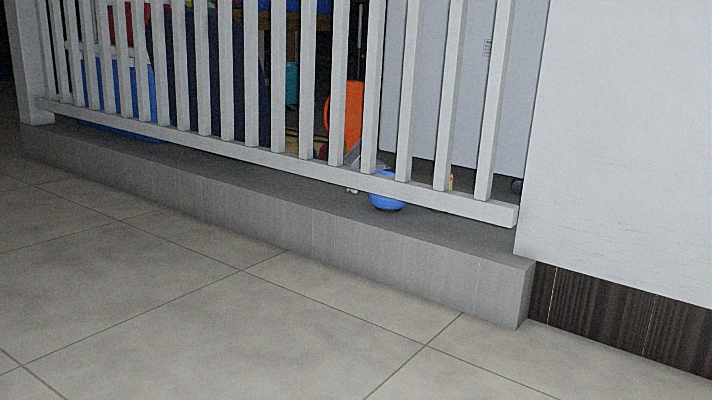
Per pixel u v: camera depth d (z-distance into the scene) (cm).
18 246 167.9
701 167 112.0
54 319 130.0
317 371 116.0
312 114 165.5
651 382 118.1
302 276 158.1
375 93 149.0
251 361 118.1
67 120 273.3
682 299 119.6
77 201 209.0
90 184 229.7
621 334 128.9
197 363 116.5
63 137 241.3
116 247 170.8
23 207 200.0
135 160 213.5
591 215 126.7
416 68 141.0
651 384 117.4
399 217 161.9
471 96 184.6
